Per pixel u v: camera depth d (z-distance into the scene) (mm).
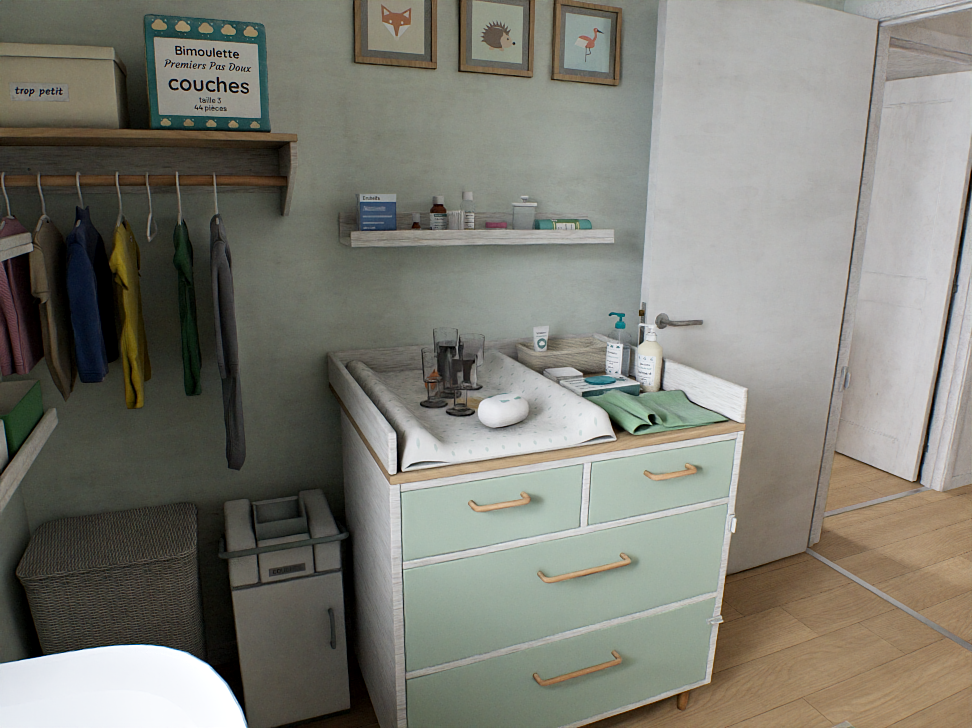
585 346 2177
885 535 2858
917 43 2526
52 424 1272
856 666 2033
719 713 1850
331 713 1815
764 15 2001
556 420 1530
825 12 2099
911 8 2101
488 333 2113
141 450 1795
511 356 2124
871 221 3490
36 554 1538
